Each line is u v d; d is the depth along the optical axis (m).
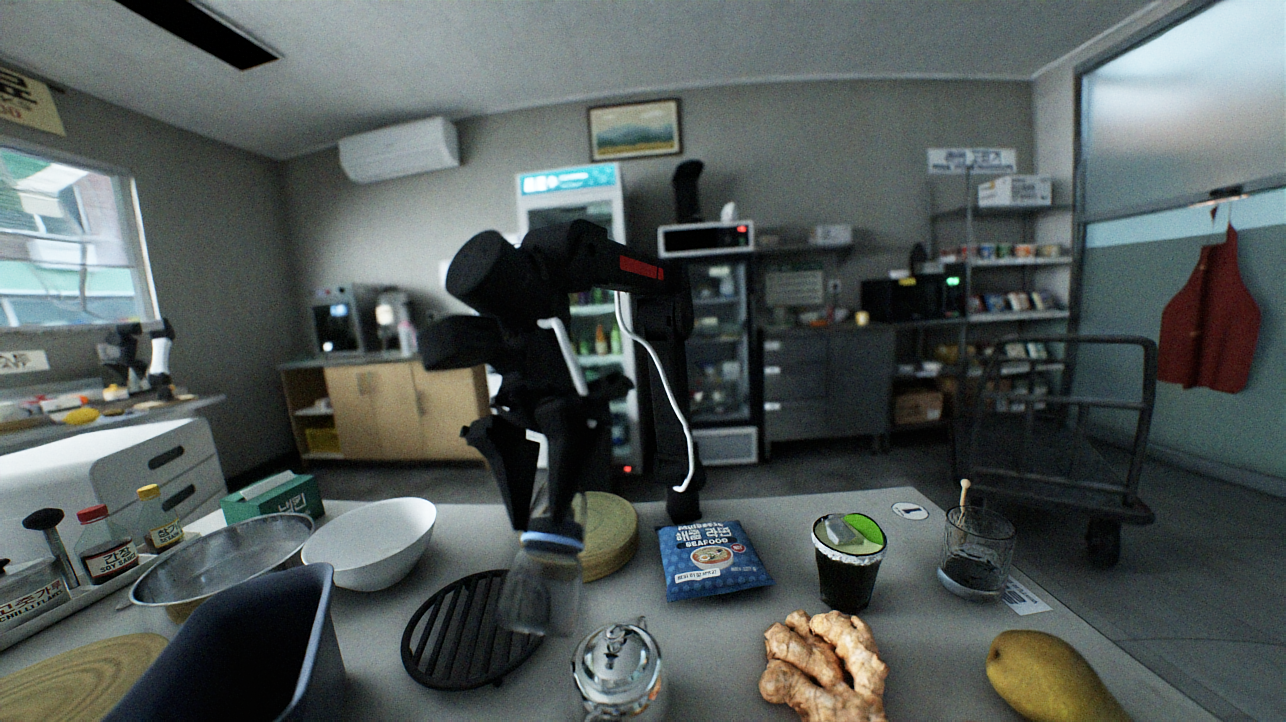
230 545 0.558
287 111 2.283
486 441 0.282
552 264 0.328
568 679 0.373
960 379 2.324
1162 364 1.808
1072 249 2.189
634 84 2.590
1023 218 2.543
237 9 1.413
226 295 2.488
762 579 0.475
